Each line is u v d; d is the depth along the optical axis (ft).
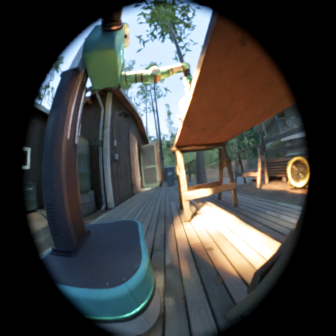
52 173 0.519
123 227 1.297
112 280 0.429
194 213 3.558
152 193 9.891
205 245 1.734
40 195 4.246
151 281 0.609
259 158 3.971
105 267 0.532
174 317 0.526
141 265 0.613
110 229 1.215
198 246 1.766
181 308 0.629
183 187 3.276
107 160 5.421
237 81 0.737
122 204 6.484
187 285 0.951
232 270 0.921
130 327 0.284
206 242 1.819
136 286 0.440
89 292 0.274
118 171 7.011
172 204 5.251
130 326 0.288
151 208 5.034
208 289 0.794
